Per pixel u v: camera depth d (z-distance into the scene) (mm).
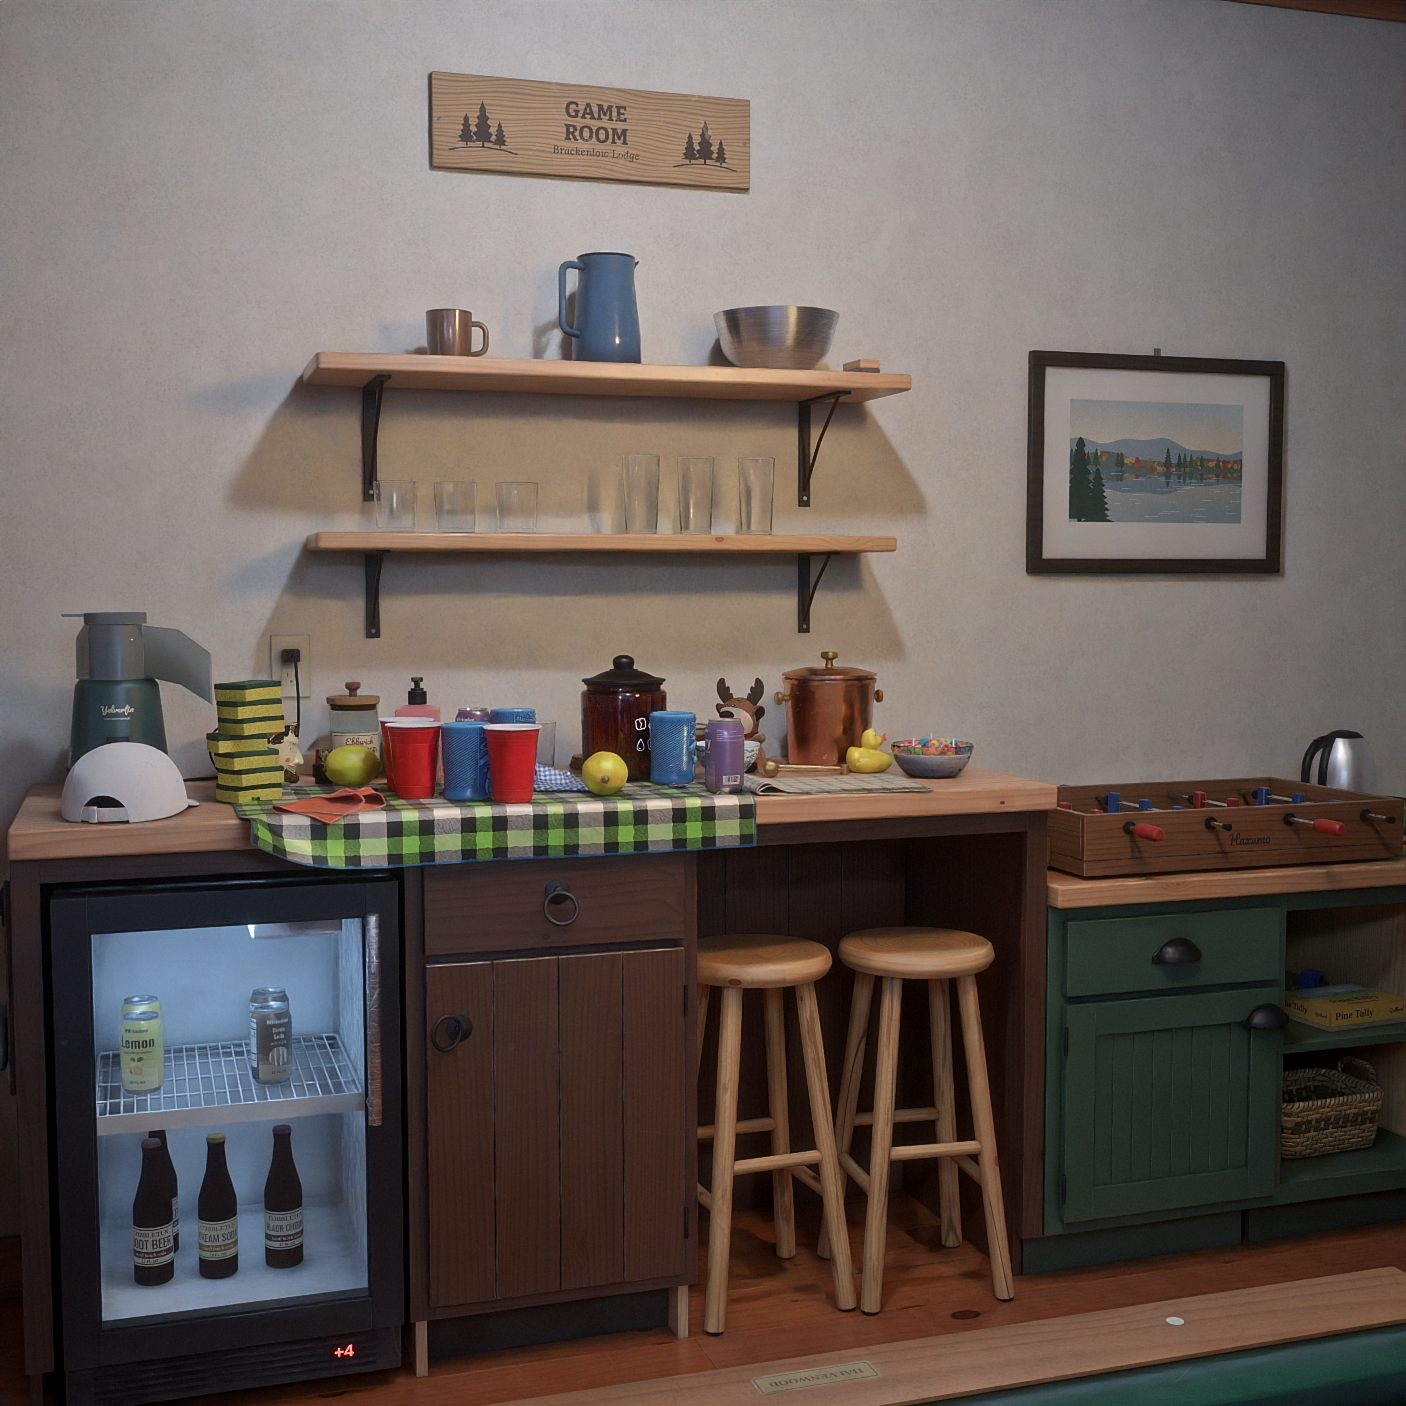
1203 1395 978
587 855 2689
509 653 3240
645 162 3236
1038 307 3536
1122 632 3651
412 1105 2672
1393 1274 1130
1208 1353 1018
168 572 3038
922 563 3494
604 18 3212
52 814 2593
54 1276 2980
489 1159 2696
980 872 3196
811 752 3214
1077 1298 3020
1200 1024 3093
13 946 2473
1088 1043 3023
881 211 3413
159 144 2984
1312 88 3704
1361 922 3569
